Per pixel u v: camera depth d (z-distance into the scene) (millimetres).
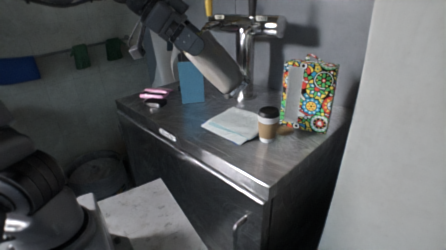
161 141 912
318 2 910
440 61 285
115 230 654
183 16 469
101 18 1691
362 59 874
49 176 358
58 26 1511
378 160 384
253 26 833
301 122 809
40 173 349
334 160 930
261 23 866
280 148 726
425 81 300
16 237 355
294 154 696
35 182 338
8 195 322
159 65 1653
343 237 490
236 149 729
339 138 882
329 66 694
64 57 1602
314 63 726
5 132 335
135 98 1147
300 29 1006
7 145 330
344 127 866
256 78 1269
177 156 859
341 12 863
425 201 351
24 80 1415
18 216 359
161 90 1166
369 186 410
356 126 392
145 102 1045
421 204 356
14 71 1370
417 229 375
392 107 340
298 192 752
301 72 794
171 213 706
